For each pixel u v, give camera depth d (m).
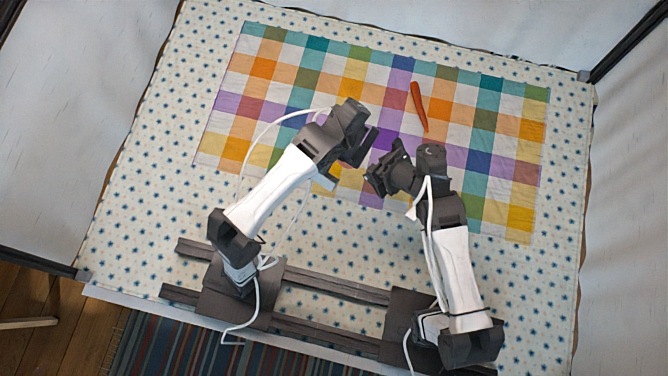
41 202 1.159
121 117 1.427
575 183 1.469
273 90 1.548
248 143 1.489
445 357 0.898
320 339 1.273
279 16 1.639
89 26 1.192
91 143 1.329
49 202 1.189
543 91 1.566
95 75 1.253
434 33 1.606
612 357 1.138
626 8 1.306
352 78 1.568
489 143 1.504
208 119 1.512
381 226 1.415
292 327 1.282
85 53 1.193
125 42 1.362
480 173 1.472
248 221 0.885
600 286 1.272
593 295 1.298
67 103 1.182
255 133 1.500
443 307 0.901
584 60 1.534
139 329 1.999
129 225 1.401
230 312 1.285
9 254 1.053
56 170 1.194
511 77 1.581
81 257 1.369
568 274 1.381
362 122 0.969
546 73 1.589
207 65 1.573
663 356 0.973
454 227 0.893
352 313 1.335
